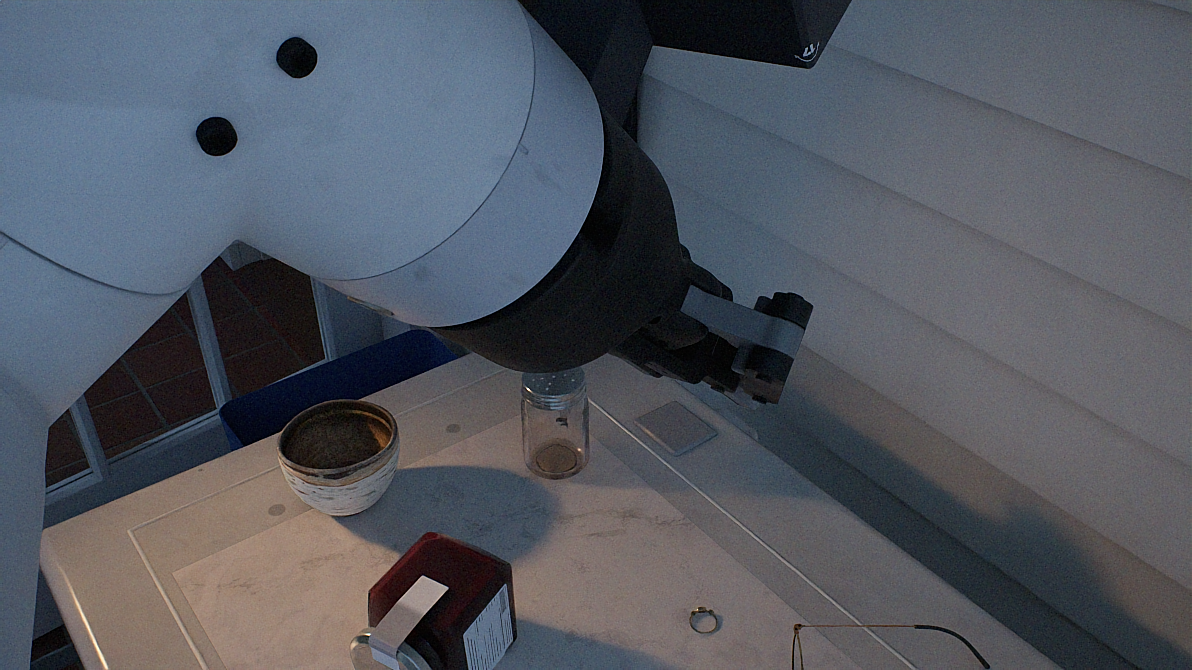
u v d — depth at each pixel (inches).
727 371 14.62
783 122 39.06
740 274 44.28
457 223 8.87
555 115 9.35
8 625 5.96
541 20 11.92
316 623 29.82
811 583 30.80
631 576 31.09
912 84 34.25
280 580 31.12
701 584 30.82
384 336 79.88
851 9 34.86
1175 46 27.20
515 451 35.58
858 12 34.67
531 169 9.16
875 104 35.60
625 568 31.35
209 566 31.59
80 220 6.97
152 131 6.81
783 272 42.26
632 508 33.36
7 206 6.75
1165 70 27.54
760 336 12.37
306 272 9.41
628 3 11.50
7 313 7.13
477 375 39.04
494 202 8.99
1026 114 30.92
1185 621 32.88
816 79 37.33
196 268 8.07
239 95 6.89
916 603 30.21
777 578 31.01
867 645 29.04
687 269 12.19
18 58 6.13
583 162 9.82
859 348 40.09
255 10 6.57
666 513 33.16
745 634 29.35
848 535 32.36
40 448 7.60
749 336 12.39
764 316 12.41
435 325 10.39
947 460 38.67
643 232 11.17
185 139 6.94
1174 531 31.95
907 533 41.72
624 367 39.33
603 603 30.29
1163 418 30.87
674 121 44.47
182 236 7.52
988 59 31.43
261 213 8.02
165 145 6.90
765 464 34.98
